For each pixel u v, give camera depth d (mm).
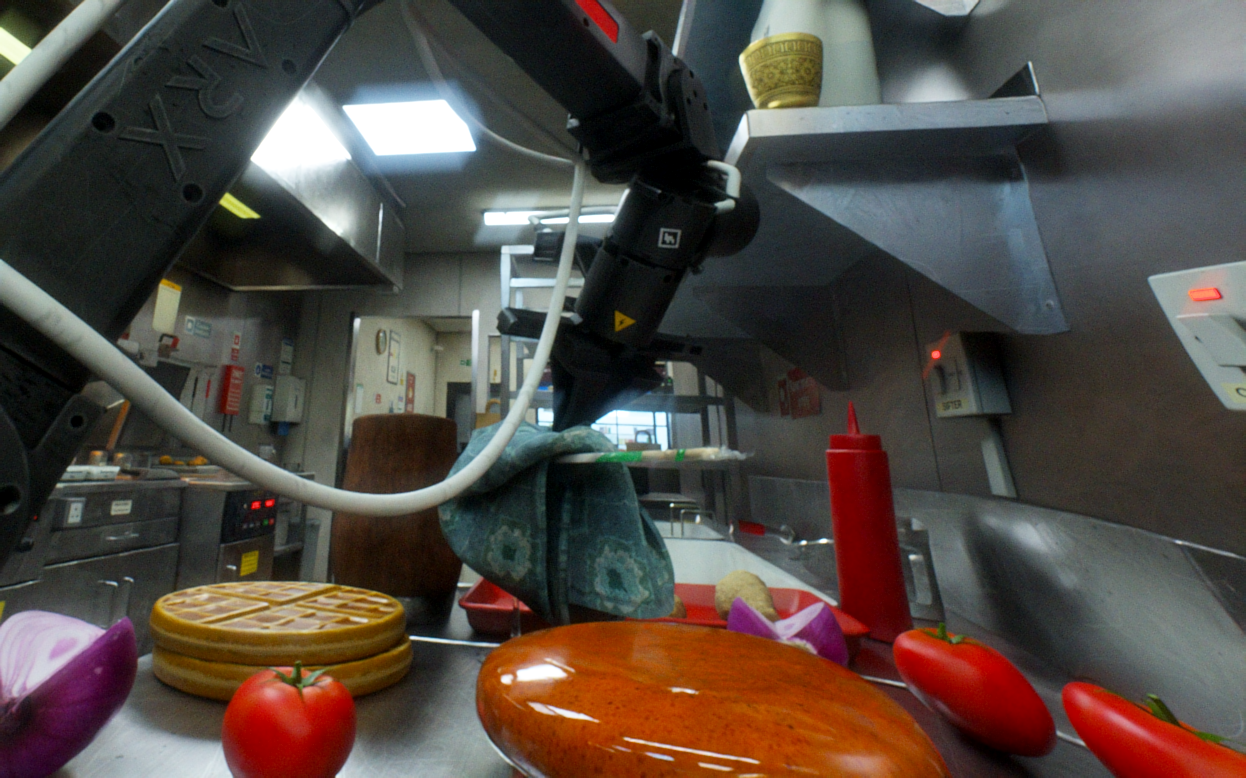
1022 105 624
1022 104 625
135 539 2531
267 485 215
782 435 1528
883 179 695
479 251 5715
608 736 153
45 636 335
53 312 157
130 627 337
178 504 2829
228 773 311
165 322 4021
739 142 706
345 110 3308
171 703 390
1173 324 479
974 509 680
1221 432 510
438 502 286
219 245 4616
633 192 443
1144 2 539
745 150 696
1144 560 519
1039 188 629
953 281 650
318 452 5438
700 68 1204
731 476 1762
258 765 275
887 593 600
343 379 5590
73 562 2203
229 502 2834
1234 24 494
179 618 429
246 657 404
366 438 662
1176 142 514
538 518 438
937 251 662
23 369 164
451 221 4988
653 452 358
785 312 1198
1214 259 498
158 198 194
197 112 208
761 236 975
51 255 172
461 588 769
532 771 161
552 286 2042
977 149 684
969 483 758
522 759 164
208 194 205
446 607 629
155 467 3485
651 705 160
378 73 3054
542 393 1941
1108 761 396
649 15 2592
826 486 1118
